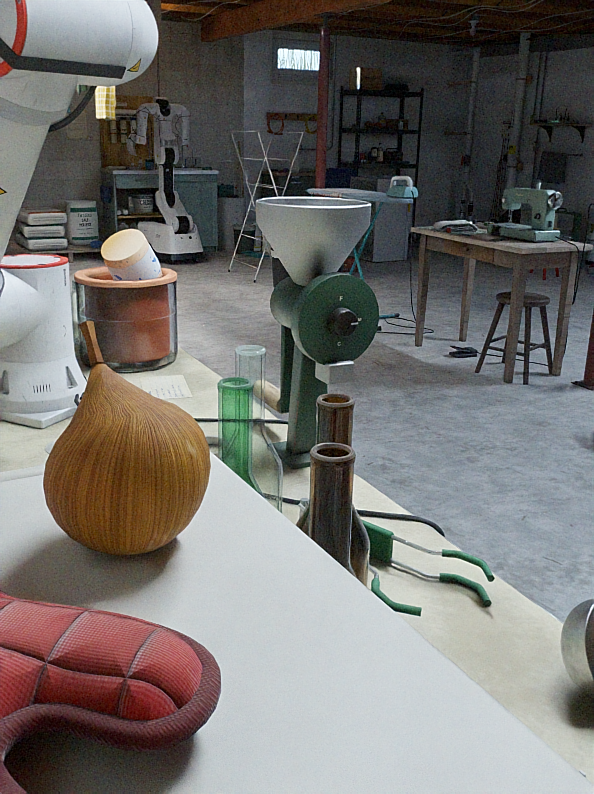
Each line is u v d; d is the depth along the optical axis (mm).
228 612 286
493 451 3474
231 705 240
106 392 314
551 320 5997
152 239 8073
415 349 5095
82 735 208
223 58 8885
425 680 253
